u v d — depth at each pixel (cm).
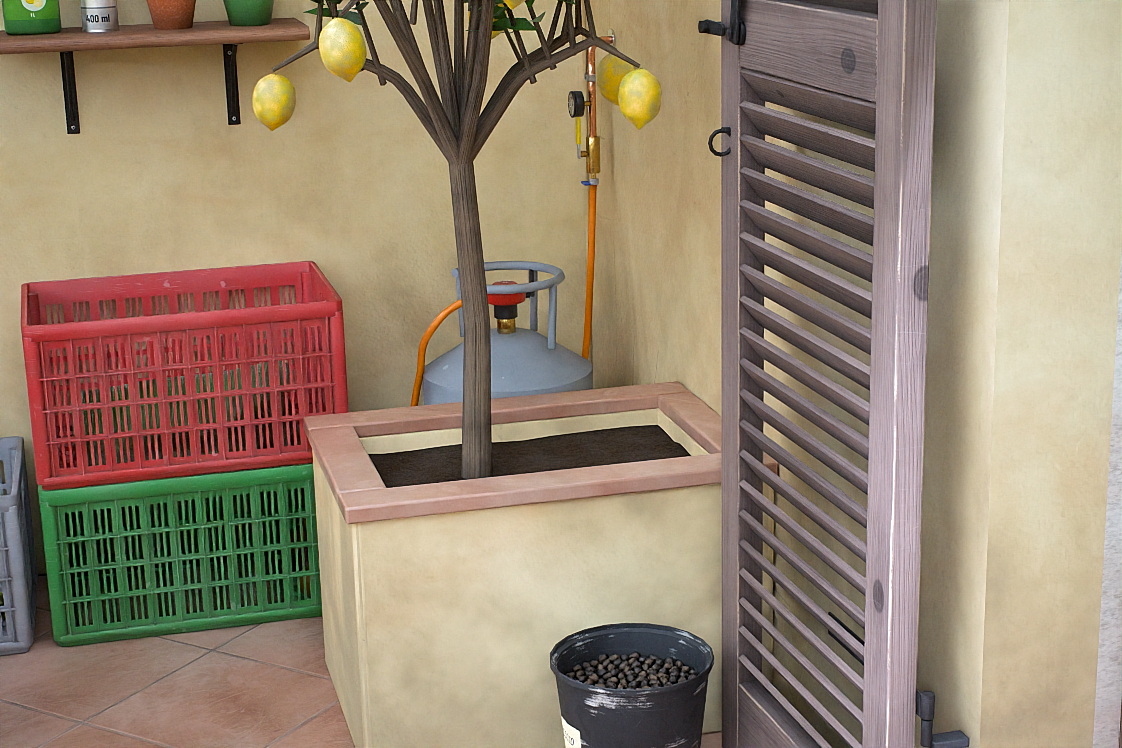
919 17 194.8
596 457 289.5
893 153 199.8
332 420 294.4
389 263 350.1
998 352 202.3
